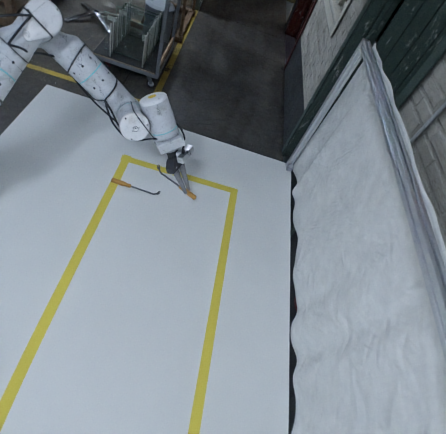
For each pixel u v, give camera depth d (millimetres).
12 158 1321
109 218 1285
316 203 1372
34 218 1197
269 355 1144
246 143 3170
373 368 762
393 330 745
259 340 1166
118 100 1172
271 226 1497
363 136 1137
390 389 702
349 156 1194
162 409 960
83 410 905
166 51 3195
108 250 1205
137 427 917
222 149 1715
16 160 1320
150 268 1210
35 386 905
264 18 5115
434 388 603
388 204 886
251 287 1282
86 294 1091
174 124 1180
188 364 1053
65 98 1609
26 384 902
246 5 5222
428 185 1218
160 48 2890
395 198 864
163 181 1473
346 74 1369
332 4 3023
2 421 837
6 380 893
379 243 888
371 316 844
